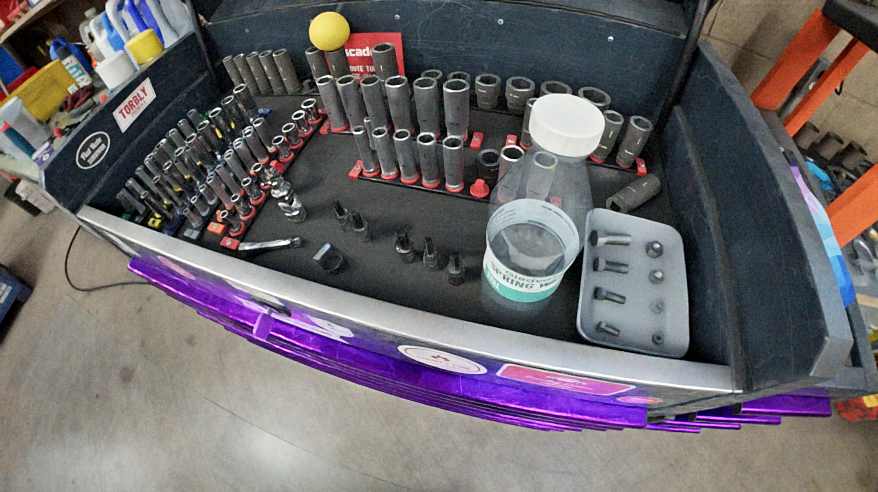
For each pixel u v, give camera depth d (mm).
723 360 205
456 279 307
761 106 558
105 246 1619
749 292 204
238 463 985
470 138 427
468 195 373
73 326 1295
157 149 399
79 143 320
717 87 276
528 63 441
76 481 834
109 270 1508
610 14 345
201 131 390
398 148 343
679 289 281
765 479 784
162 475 921
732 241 240
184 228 383
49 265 1567
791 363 142
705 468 869
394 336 246
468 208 371
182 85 482
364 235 338
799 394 225
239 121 451
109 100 352
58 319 1319
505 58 444
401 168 370
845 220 325
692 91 336
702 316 252
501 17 391
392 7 412
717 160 277
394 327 232
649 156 408
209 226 371
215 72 527
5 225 1927
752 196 216
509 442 1027
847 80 465
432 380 334
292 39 488
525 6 368
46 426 955
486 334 226
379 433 1065
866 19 242
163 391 1128
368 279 329
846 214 317
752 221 213
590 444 994
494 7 381
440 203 377
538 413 311
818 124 598
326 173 416
